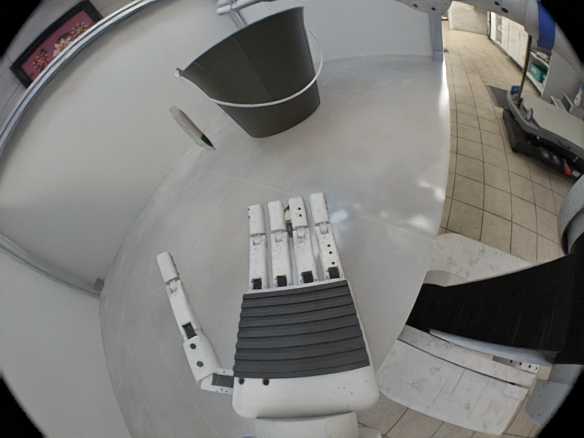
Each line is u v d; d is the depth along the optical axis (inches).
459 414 6.26
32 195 8.76
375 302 6.37
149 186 23.89
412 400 9.74
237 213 12.46
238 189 13.88
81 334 10.61
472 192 28.72
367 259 7.41
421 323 11.99
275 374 2.84
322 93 17.34
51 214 11.80
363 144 10.91
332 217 9.21
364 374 2.57
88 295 16.80
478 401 5.95
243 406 2.35
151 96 19.06
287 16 7.67
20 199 7.07
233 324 8.30
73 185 14.06
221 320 8.68
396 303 5.98
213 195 15.10
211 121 28.45
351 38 19.04
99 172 16.92
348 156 10.90
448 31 88.03
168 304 10.93
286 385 2.67
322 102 16.11
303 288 4.48
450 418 6.52
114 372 9.51
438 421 11.87
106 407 5.82
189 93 23.38
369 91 14.18
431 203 7.21
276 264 5.61
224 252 11.11
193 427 5.34
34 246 9.58
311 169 11.63
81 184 15.06
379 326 5.82
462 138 35.41
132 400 7.21
